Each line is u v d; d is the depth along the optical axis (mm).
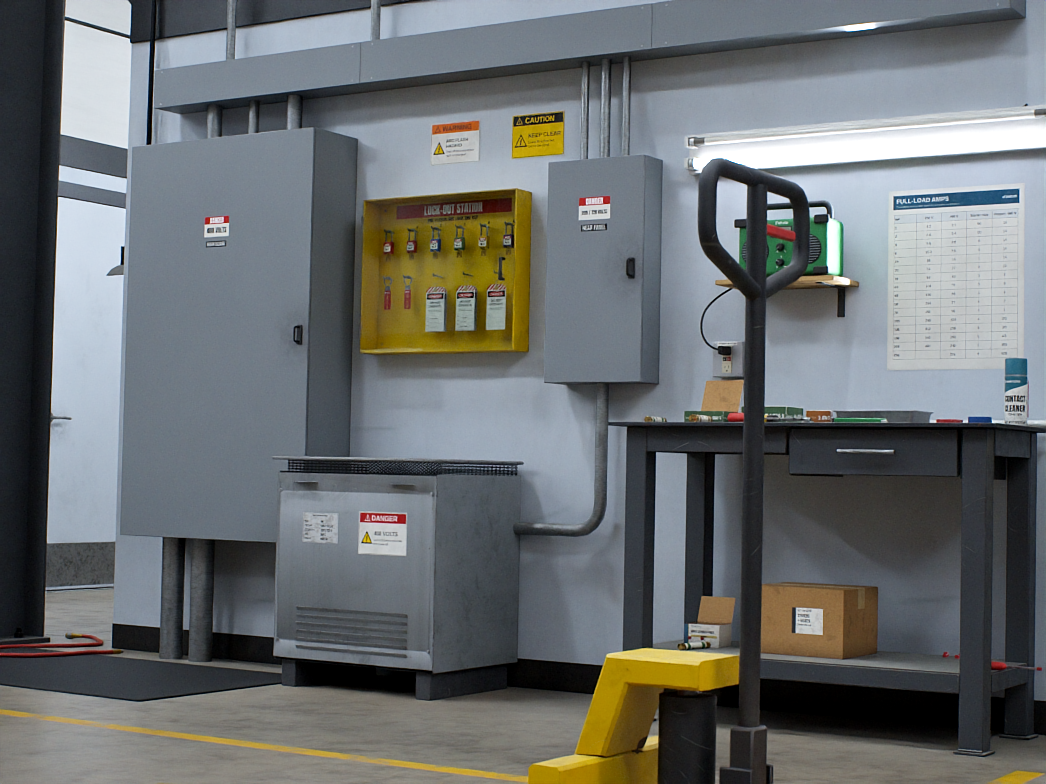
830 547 5804
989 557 5023
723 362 5975
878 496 5728
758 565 2817
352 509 6137
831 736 5312
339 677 6463
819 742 5186
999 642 5500
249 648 7038
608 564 6227
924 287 5682
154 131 7447
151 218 7073
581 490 6298
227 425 6814
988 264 5577
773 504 5916
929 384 5658
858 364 5786
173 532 6930
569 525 6238
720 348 5925
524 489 6420
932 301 5666
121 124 11088
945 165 5666
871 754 4974
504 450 6472
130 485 7060
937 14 5545
